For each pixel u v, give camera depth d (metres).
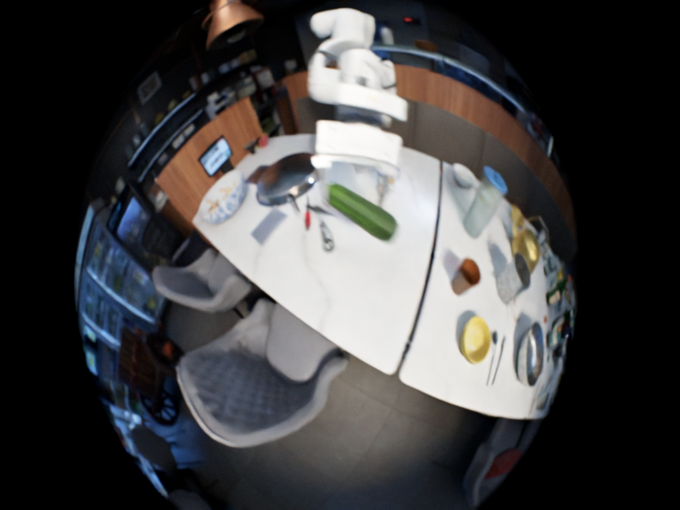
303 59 2.169
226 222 0.716
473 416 0.549
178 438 0.722
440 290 0.381
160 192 1.296
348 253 0.491
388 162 0.221
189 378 0.273
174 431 0.762
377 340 0.371
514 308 0.265
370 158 0.219
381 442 0.704
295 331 0.693
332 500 0.506
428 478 0.429
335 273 0.472
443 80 0.454
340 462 0.683
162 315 1.397
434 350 0.323
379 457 0.650
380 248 0.476
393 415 0.775
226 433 0.220
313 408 0.436
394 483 0.502
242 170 0.959
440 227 0.461
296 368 0.621
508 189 0.573
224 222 0.722
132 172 0.698
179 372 0.262
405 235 0.477
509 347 0.229
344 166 0.694
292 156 0.775
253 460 0.720
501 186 0.220
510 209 0.409
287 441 0.802
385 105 0.143
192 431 0.810
